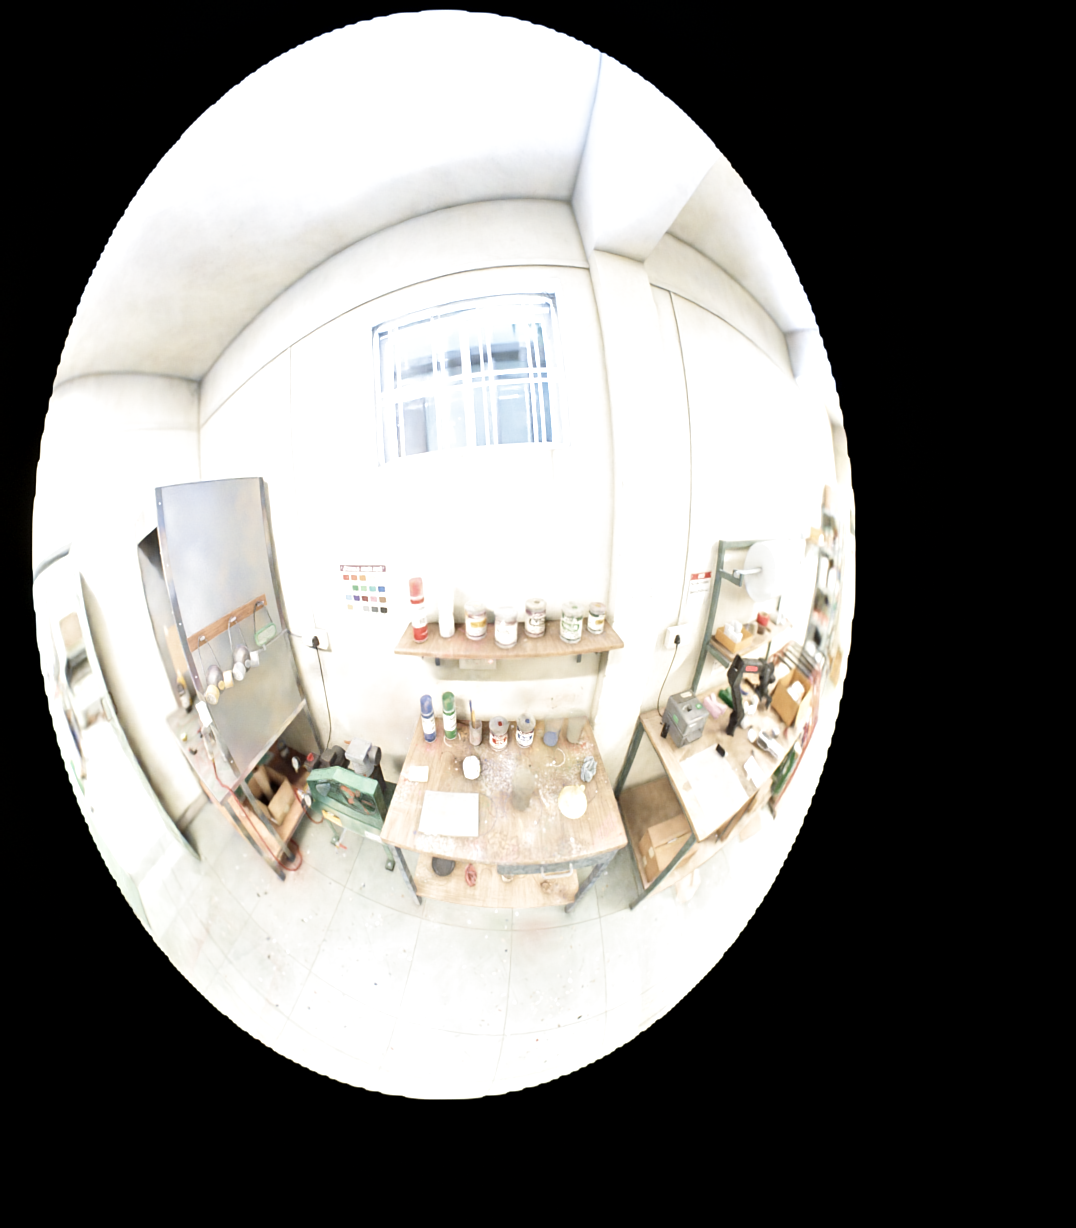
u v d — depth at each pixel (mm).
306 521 1185
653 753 1007
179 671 1084
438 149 427
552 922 638
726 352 500
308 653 1375
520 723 984
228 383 1160
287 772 1409
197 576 735
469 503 991
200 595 747
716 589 723
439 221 747
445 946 630
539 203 626
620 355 666
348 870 994
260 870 785
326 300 929
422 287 842
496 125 309
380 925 718
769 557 442
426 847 628
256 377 1099
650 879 499
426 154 446
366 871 1009
